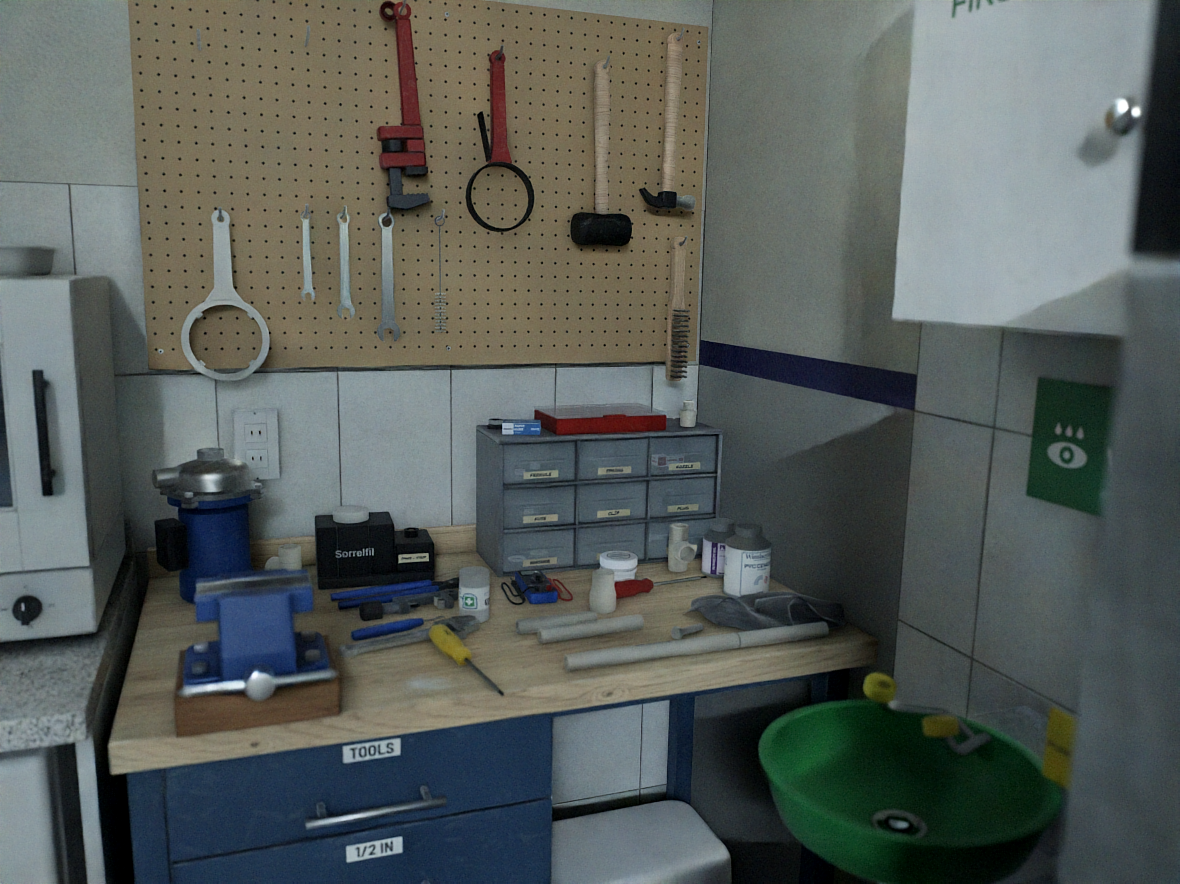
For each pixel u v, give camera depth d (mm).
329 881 1205
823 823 914
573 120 1716
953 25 999
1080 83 854
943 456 1264
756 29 1658
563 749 1960
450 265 1685
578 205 1746
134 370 1562
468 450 1782
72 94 1465
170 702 1153
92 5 1454
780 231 1615
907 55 1295
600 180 1706
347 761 1186
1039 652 1125
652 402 1896
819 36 1485
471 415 1772
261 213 1564
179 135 1503
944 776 1097
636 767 2029
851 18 1407
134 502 1597
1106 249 837
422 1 1593
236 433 1602
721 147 1793
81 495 1187
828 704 1134
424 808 1186
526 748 1269
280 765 1158
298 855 1185
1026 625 1142
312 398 1668
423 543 1603
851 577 1468
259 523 1673
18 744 1019
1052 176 888
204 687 966
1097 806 443
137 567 1616
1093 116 842
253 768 1147
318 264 1608
